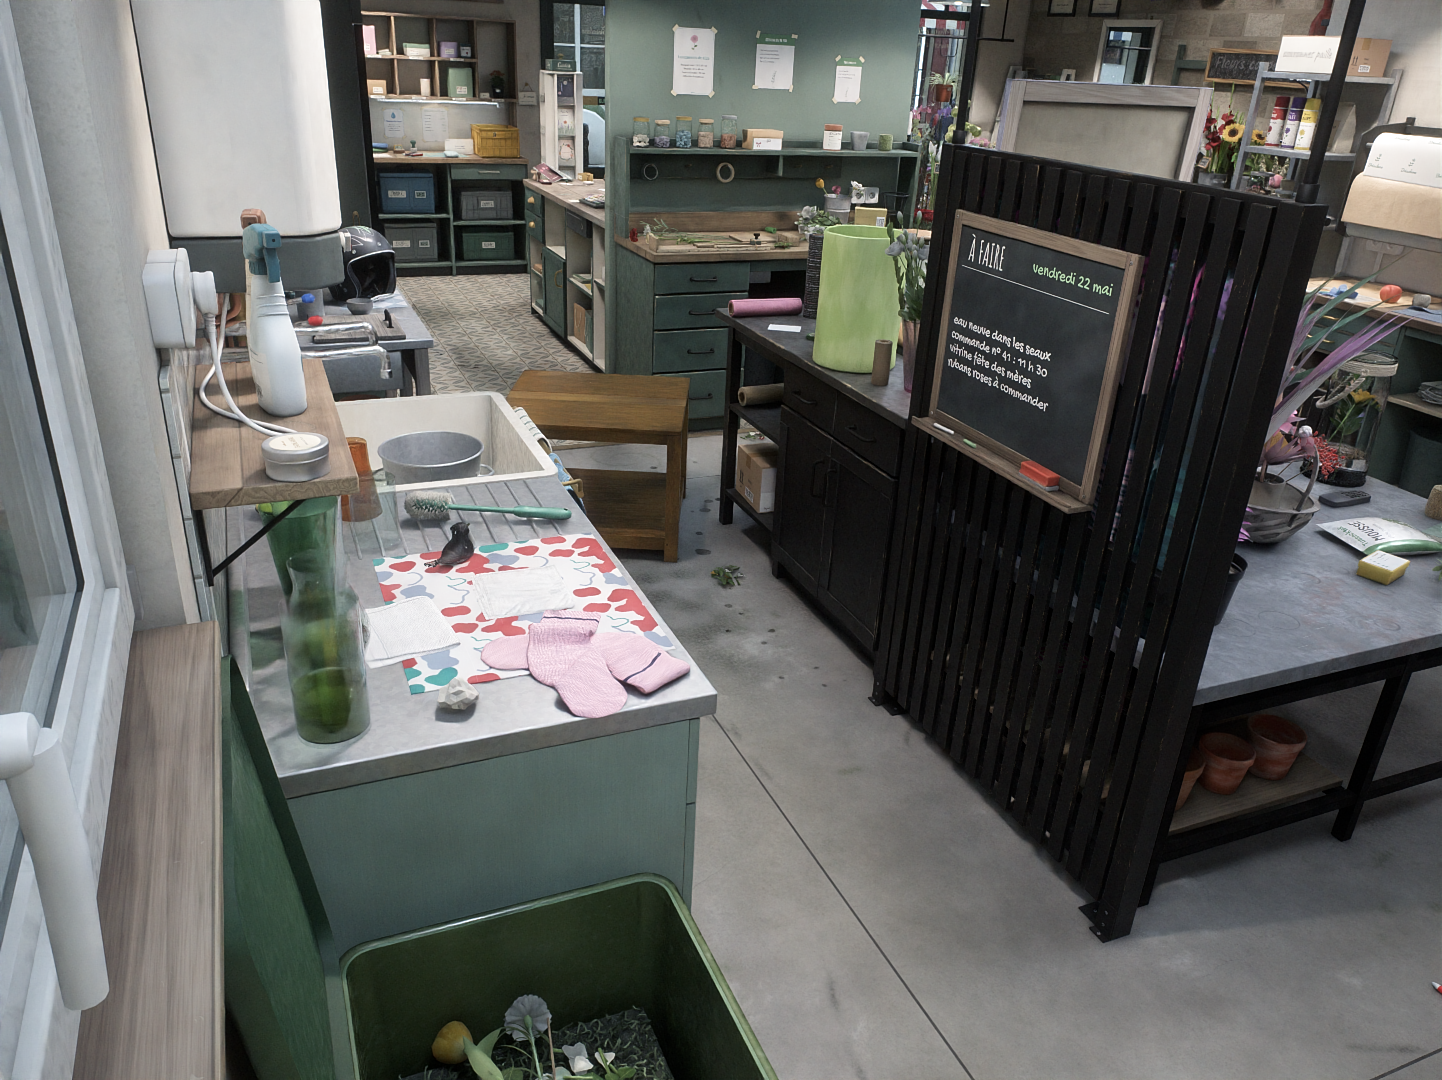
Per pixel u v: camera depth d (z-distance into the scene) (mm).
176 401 1235
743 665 3440
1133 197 2111
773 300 4013
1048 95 2638
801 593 3914
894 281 3278
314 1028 1242
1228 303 1922
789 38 5429
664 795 1681
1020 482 2411
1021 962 2364
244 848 1111
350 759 1443
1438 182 4625
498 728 1524
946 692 2928
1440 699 3457
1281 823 2635
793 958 2343
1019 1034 2189
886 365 3232
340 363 3515
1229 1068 2139
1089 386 2247
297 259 1705
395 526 2124
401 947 1516
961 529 2768
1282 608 2565
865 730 3143
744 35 5337
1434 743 3225
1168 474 2102
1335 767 3089
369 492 2262
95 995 416
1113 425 2309
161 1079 636
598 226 5953
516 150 8458
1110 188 2164
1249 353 1891
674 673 1646
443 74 8494
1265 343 1859
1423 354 4634
